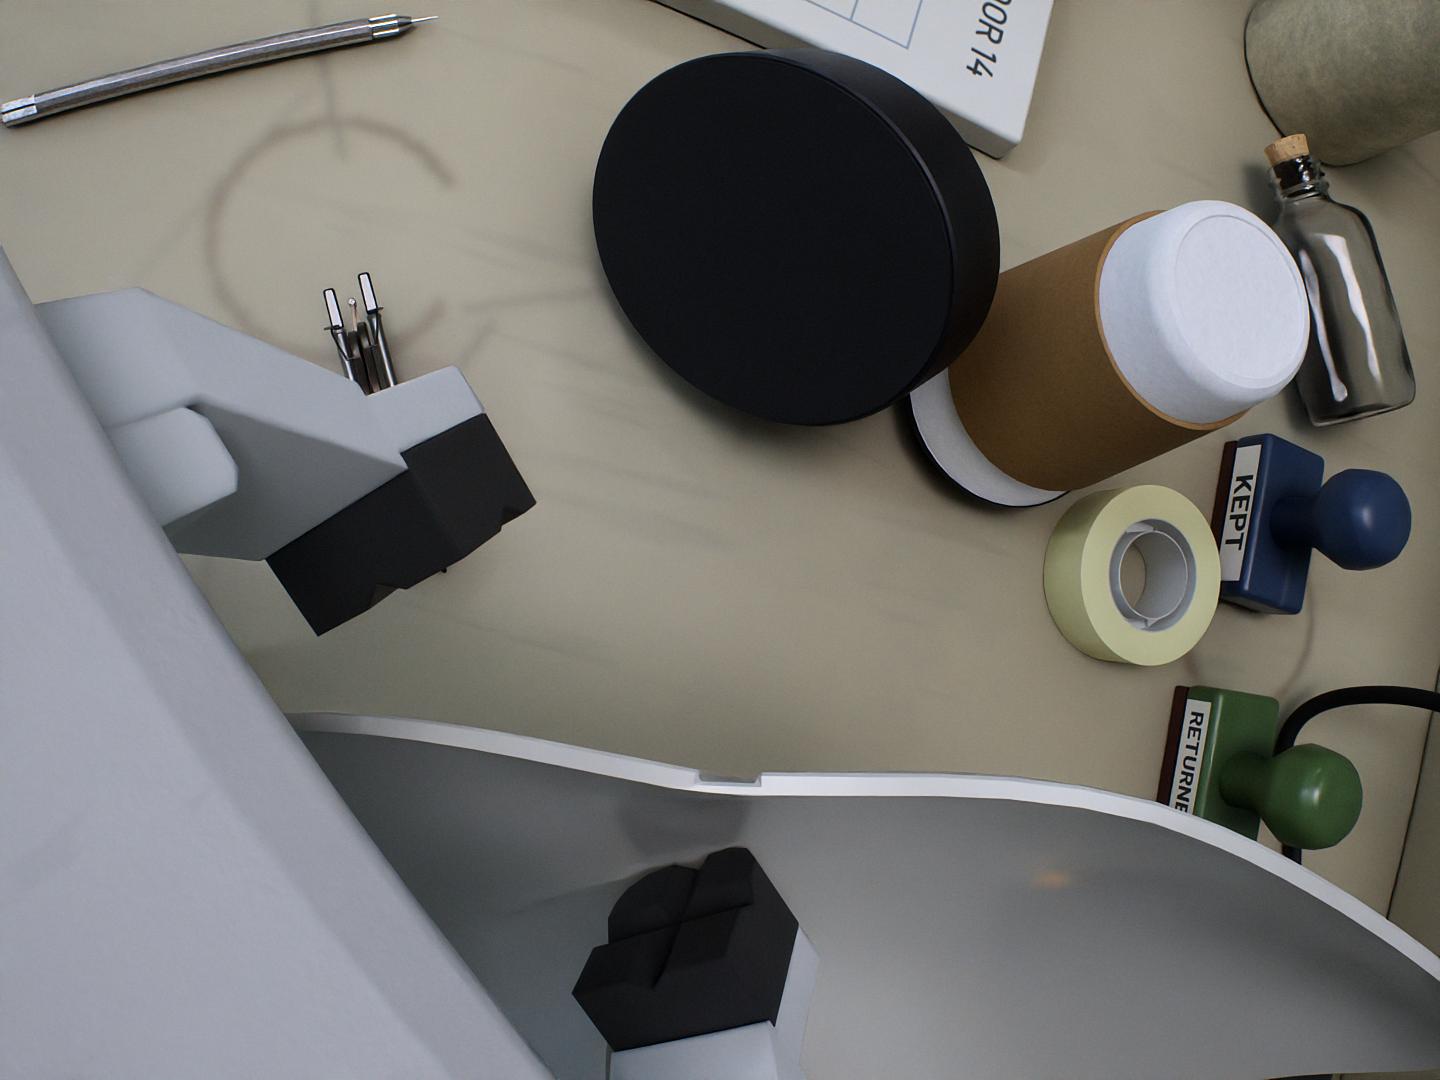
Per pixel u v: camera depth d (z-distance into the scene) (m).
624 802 0.080
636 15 0.255
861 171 0.182
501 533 0.242
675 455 0.255
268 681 0.225
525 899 0.115
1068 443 0.216
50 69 0.210
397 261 0.236
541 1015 0.131
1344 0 0.269
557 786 0.074
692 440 0.257
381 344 0.218
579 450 0.248
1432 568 0.340
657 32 0.256
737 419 0.260
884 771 0.067
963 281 0.185
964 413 0.238
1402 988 0.084
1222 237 0.179
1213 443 0.307
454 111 0.240
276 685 0.226
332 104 0.231
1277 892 0.078
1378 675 0.330
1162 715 0.299
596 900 0.114
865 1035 0.131
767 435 0.263
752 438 0.262
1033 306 0.208
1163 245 0.175
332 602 0.077
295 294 0.229
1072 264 0.199
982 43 0.270
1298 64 0.296
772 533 0.263
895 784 0.063
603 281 0.251
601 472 0.250
